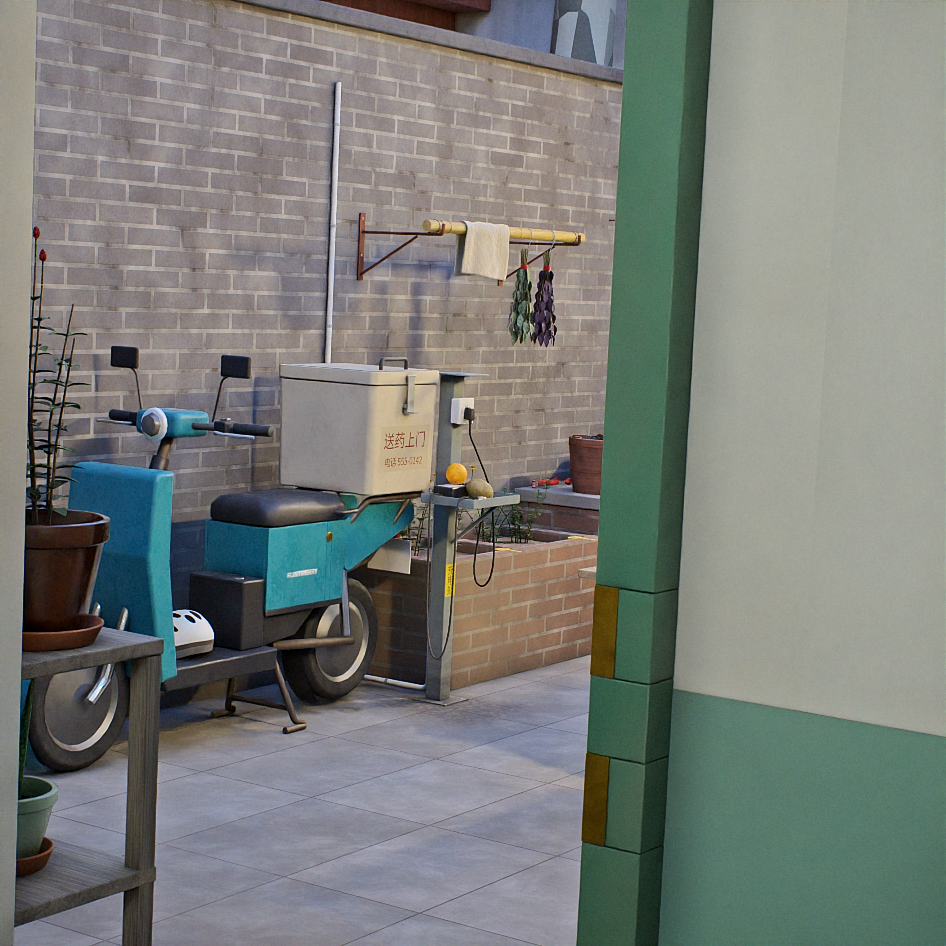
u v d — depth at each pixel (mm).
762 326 1675
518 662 7286
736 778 1711
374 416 6329
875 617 1633
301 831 5119
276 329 6731
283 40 6619
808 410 1656
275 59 6594
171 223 6254
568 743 6227
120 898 4520
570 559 7528
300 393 6475
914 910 1627
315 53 6764
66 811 5206
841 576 1648
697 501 1719
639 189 1682
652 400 1686
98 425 6070
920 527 1607
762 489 1684
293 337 6810
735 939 1721
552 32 9917
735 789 1713
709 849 1730
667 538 1706
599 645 1730
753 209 1674
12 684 2415
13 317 2359
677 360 1690
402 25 7107
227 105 6419
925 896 1621
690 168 1676
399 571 6779
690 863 1742
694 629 1728
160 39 6136
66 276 5901
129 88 6045
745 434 1690
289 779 5631
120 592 5652
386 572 6981
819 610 1661
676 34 1654
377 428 6344
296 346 6828
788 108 1651
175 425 5731
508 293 7907
